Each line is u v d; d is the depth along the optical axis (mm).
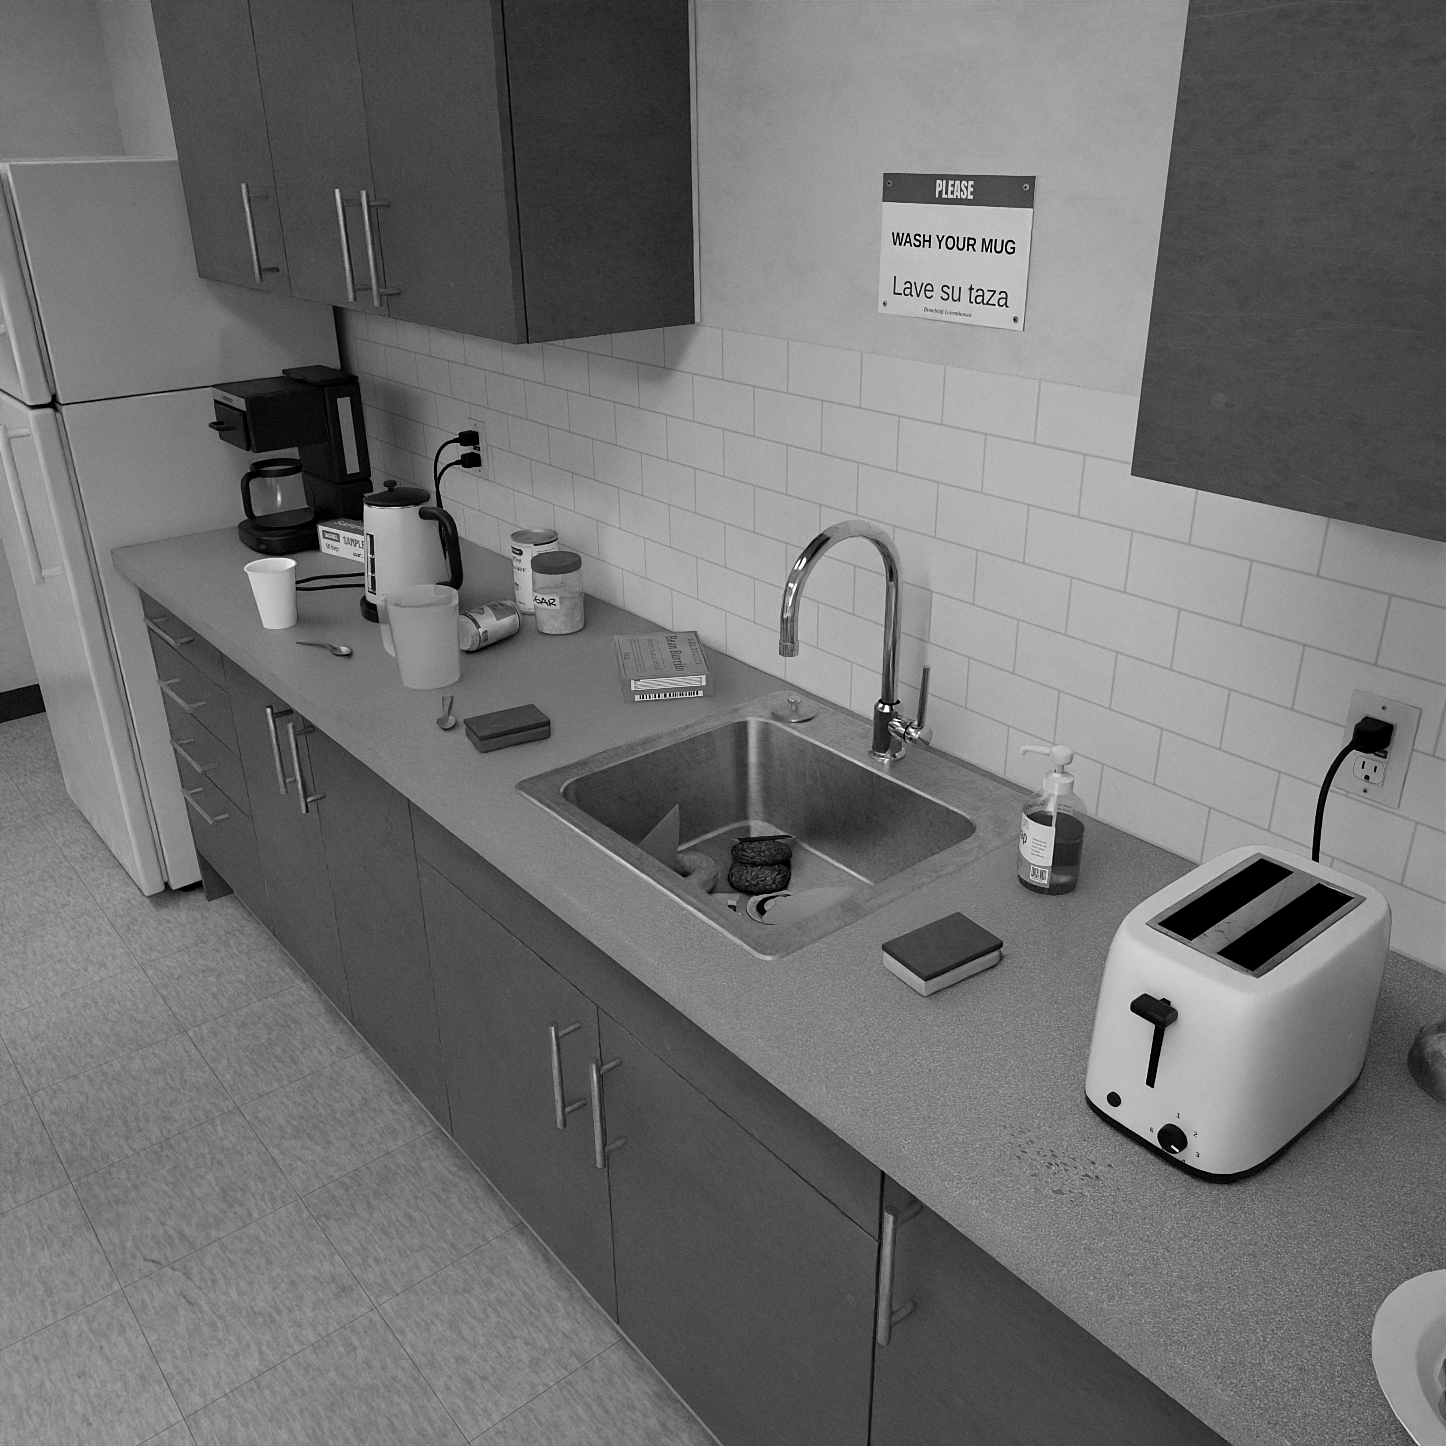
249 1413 1891
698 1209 1541
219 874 2983
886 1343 1221
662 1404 1897
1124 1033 1089
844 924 1429
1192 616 1451
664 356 2073
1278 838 1444
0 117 3625
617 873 1535
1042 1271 1013
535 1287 2092
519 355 2418
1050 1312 1082
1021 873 1488
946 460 1670
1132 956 1070
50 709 3409
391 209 1962
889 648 1736
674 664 2029
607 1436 1852
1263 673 1402
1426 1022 1265
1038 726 1674
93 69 3730
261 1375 1949
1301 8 877
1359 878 1381
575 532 2438
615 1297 1822
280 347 2885
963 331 1592
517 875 1583
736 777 1957
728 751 1934
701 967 1361
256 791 2541
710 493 2079
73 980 2869
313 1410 1895
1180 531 1432
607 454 2280
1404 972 1340
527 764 1803
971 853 1561
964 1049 1236
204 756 2785
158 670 2895
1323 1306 963
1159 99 1315
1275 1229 1030
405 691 2044
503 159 1690
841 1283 1332
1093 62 1360
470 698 2015
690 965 1365
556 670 2116
